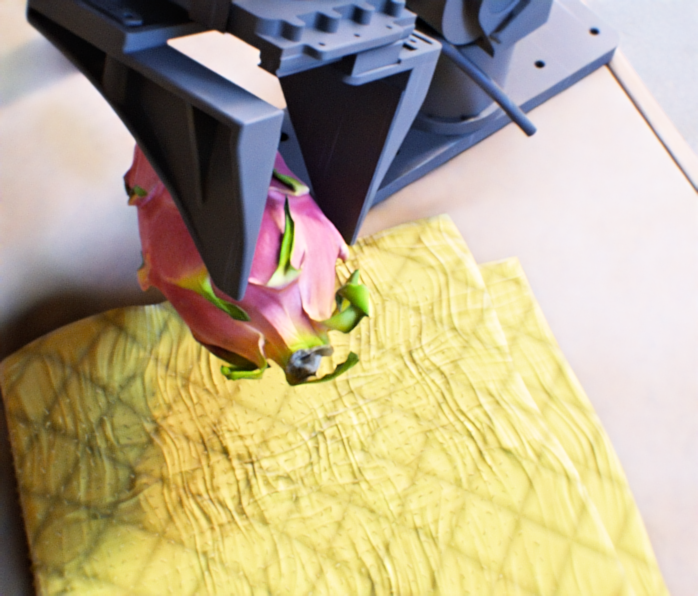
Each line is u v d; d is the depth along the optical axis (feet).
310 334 1.364
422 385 1.625
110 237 1.774
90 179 1.834
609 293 1.763
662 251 1.811
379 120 1.415
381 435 1.580
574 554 1.497
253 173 1.196
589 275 1.780
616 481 1.574
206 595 1.443
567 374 1.661
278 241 1.358
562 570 1.486
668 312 1.750
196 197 1.293
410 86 1.390
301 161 1.829
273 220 1.367
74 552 1.472
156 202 1.396
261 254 1.349
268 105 1.183
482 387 1.621
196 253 1.356
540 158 1.903
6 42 1.983
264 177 1.218
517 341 1.688
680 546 1.548
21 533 1.512
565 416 1.624
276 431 1.575
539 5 1.666
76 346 1.602
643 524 1.562
